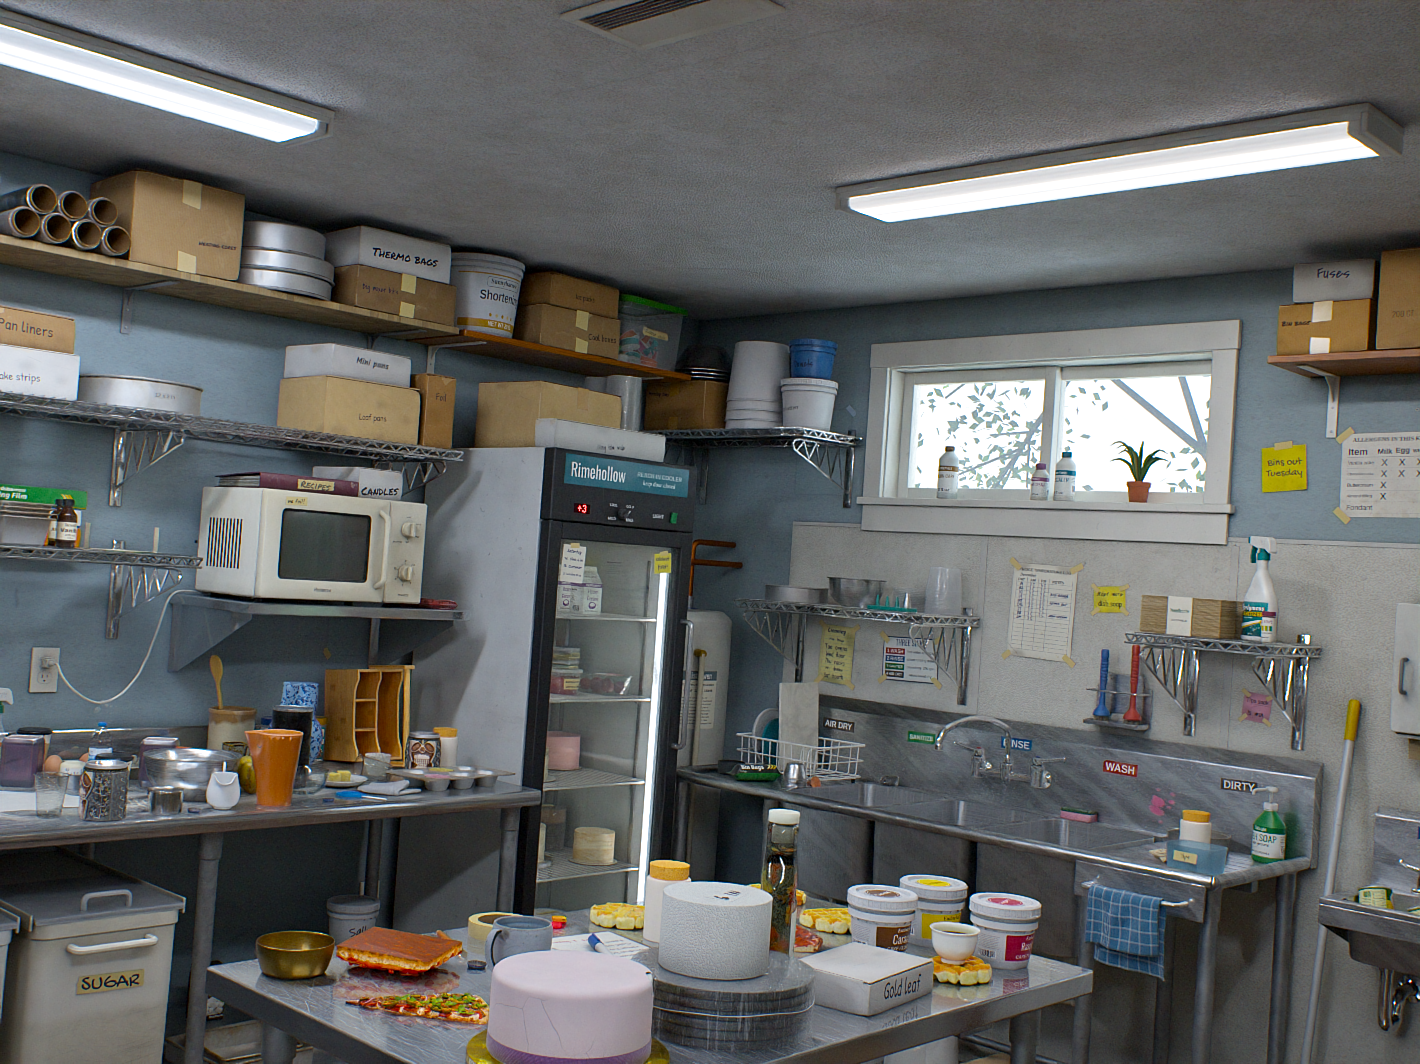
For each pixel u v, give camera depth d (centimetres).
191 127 341.8
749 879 522.1
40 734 373.6
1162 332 427.3
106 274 380.9
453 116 318.9
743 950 202.8
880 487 492.9
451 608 432.1
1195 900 350.4
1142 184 315.2
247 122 315.6
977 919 251.0
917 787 470.5
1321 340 372.8
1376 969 377.3
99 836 319.6
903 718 476.1
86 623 395.3
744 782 451.1
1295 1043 389.8
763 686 523.7
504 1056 181.1
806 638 511.5
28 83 316.5
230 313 422.0
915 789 468.8
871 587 471.0
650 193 372.8
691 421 516.9
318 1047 197.6
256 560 387.7
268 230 400.1
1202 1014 352.1
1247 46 247.8
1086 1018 373.1
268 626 433.5
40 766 359.7
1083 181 316.0
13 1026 318.2
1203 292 421.8
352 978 217.6
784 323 528.6
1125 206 353.7
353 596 405.4
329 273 410.7
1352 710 382.4
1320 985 370.6
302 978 215.4
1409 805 374.6
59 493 381.9
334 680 435.8
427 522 464.9
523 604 430.5
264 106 309.9
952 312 479.8
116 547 399.9
